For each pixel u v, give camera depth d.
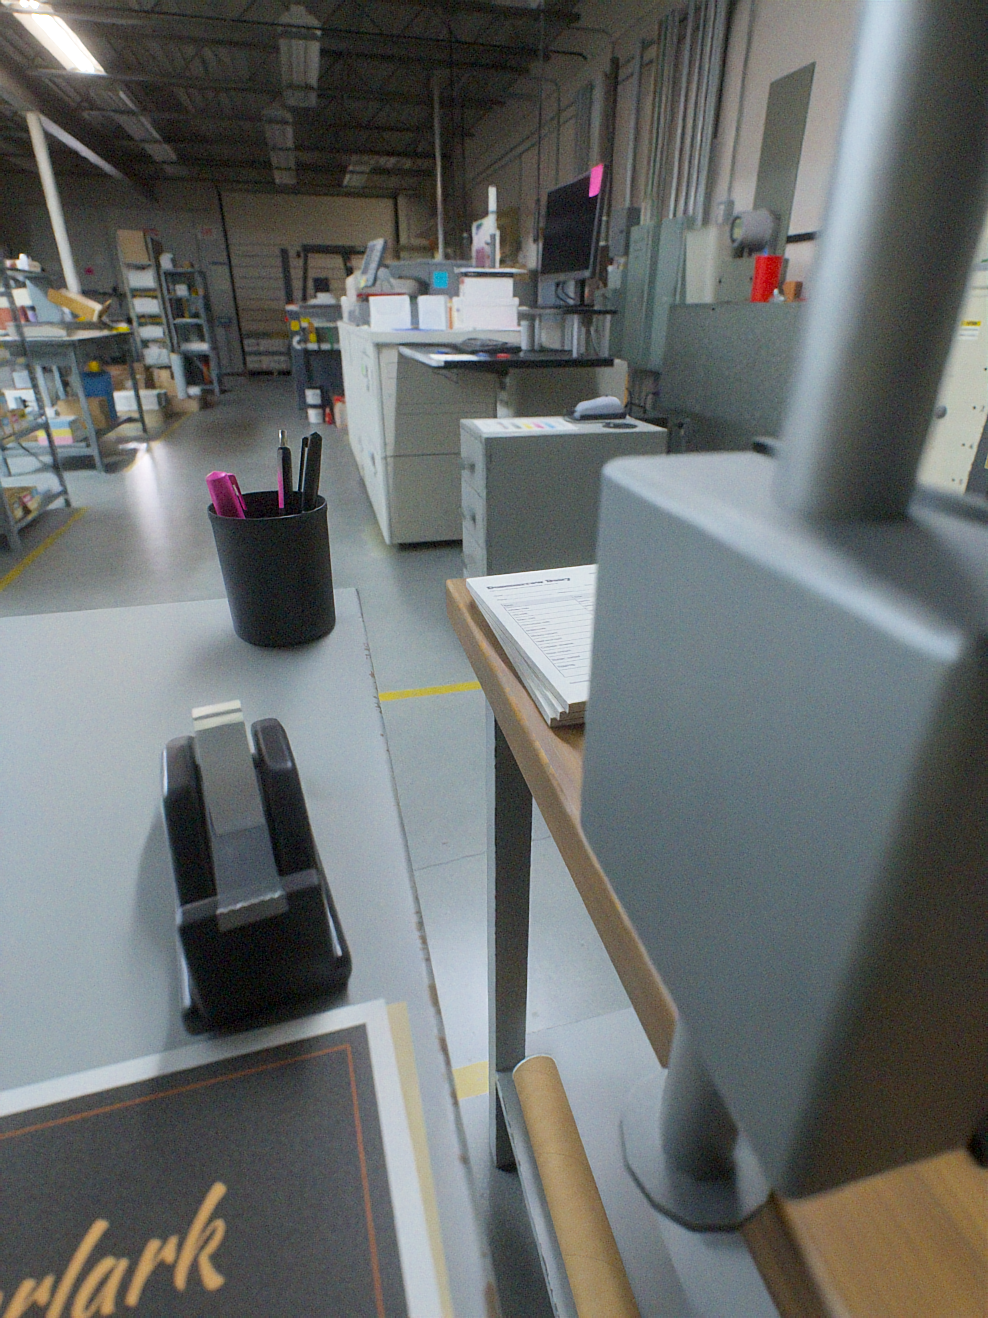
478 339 2.813
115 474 5.006
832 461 0.106
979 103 0.085
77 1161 0.195
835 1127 0.107
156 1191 0.189
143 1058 0.222
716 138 4.075
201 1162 0.195
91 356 4.920
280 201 12.238
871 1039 0.097
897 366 0.099
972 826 0.081
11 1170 0.192
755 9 3.669
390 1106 0.211
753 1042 0.118
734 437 3.719
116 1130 0.202
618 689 0.160
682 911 0.140
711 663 0.118
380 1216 0.185
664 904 0.148
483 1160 0.980
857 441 0.104
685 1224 0.184
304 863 0.281
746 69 3.762
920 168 0.088
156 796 0.352
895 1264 0.181
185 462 5.410
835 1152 0.110
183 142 8.881
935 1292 0.175
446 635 2.561
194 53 6.684
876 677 0.082
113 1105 0.208
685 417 4.191
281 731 0.317
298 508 0.534
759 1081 0.118
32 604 2.806
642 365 5.077
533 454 2.029
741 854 0.116
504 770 0.667
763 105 3.661
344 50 6.702
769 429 3.423
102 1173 0.192
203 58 6.939
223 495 0.467
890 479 0.105
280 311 13.001
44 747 0.391
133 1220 0.183
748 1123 0.123
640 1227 0.725
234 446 6.051
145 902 0.289
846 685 0.087
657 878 0.150
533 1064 0.827
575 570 0.600
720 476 0.138
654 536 0.134
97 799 0.350
